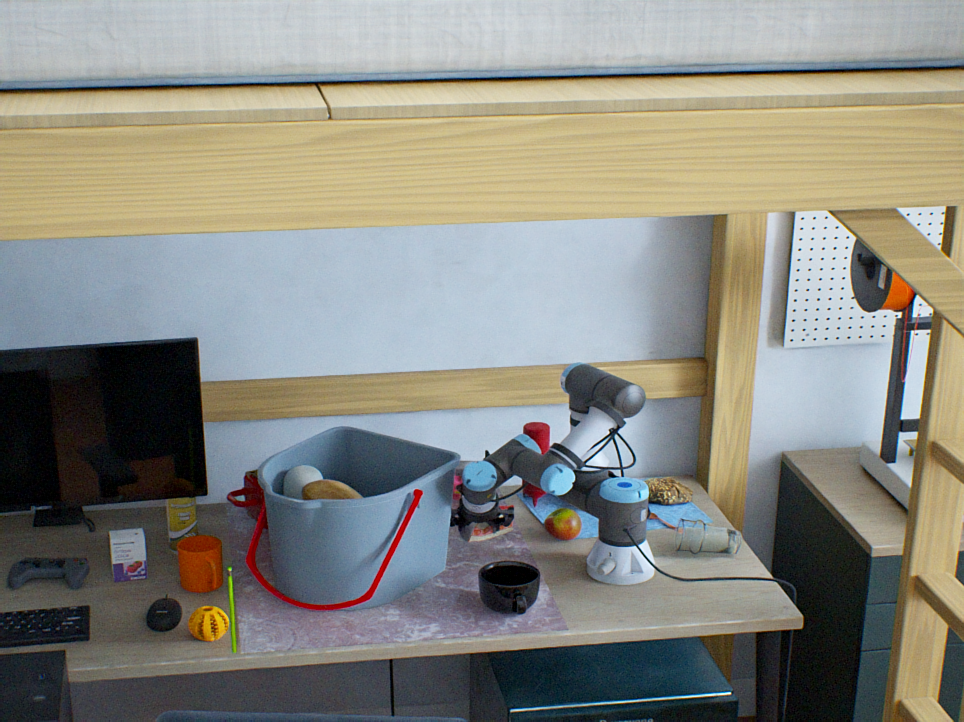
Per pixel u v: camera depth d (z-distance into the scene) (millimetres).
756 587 3252
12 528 3501
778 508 3863
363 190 1958
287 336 3539
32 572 3259
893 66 2142
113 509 3593
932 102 2031
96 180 1905
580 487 3288
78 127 1887
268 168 1930
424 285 3540
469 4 2017
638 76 2118
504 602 3105
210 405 3528
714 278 3590
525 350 3636
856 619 3445
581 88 2035
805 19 2088
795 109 2002
